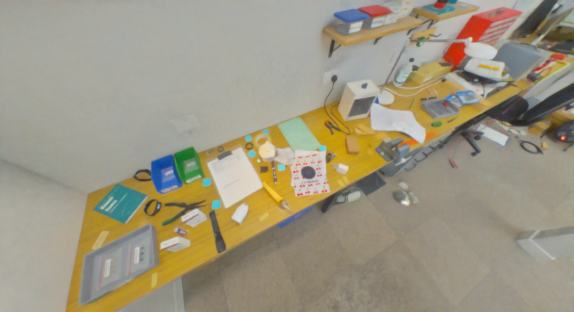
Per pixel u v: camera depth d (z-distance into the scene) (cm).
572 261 129.2
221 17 56.0
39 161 61.8
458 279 123.1
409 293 118.6
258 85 81.0
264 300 116.7
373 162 89.9
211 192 80.6
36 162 61.5
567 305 114.8
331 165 89.0
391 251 133.3
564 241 114.6
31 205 59.0
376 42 95.5
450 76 128.4
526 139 198.1
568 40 170.1
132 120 66.3
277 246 135.5
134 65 54.6
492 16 116.6
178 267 63.6
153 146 78.7
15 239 52.2
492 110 147.7
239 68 70.9
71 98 53.3
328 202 128.9
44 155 61.1
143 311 85.2
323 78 96.2
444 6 85.0
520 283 121.6
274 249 134.3
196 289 120.2
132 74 56.0
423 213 150.0
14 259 50.5
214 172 86.4
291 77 86.5
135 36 49.9
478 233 140.6
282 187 81.9
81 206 75.5
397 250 133.7
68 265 62.6
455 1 90.5
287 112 104.1
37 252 55.9
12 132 52.7
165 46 54.7
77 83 51.5
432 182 167.1
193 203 75.8
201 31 56.2
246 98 83.1
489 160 181.6
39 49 43.6
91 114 58.7
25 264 52.3
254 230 70.9
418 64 134.0
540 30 176.8
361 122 107.0
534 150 189.0
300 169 87.2
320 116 110.2
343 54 91.3
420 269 126.6
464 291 119.2
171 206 76.8
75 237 68.4
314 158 90.8
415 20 79.4
